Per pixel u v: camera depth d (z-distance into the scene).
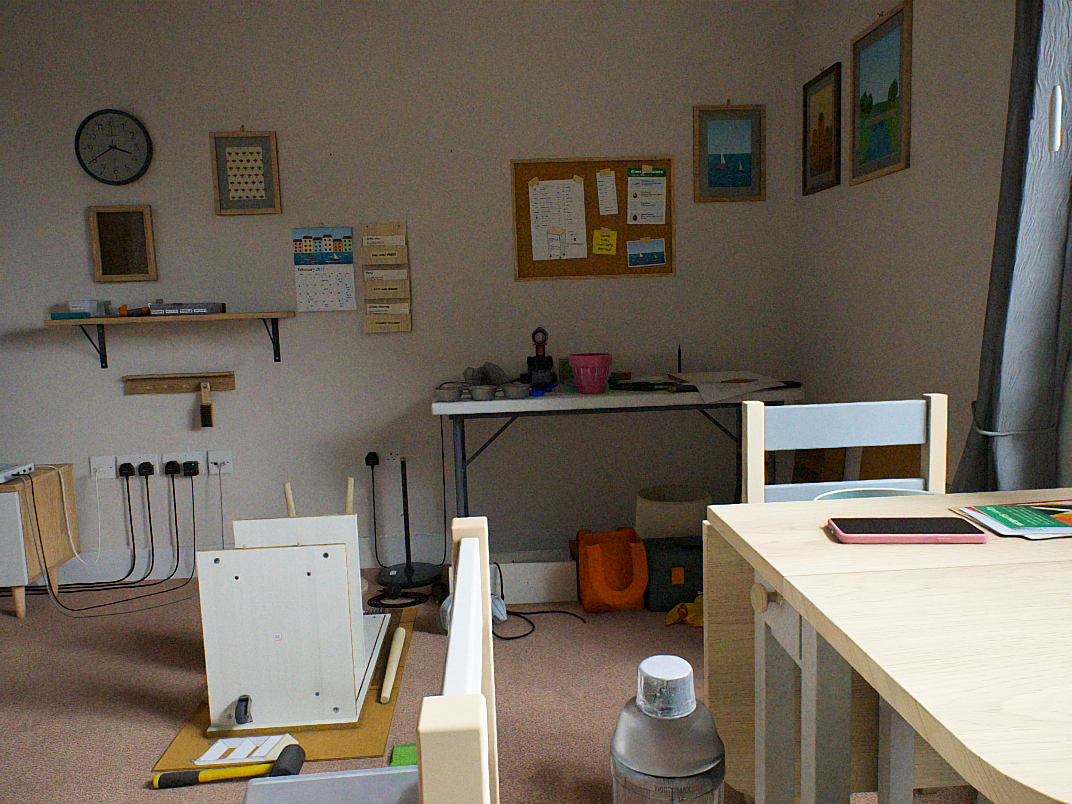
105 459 3.113
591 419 3.224
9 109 2.954
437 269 3.118
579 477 3.249
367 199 3.071
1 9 2.913
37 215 3.002
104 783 1.797
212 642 1.959
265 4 2.967
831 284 2.865
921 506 1.032
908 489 1.494
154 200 3.022
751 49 3.097
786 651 1.019
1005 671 0.584
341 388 3.147
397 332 3.136
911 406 1.569
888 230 2.443
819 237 2.952
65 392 3.083
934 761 1.142
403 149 3.058
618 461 3.251
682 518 2.892
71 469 3.067
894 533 0.885
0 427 3.083
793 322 3.231
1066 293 1.615
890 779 1.089
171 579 3.166
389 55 3.015
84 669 2.383
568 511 3.262
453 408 2.552
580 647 2.419
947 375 2.158
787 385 2.631
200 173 3.022
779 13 3.088
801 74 3.056
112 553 3.150
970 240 2.031
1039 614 0.682
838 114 2.730
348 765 1.835
